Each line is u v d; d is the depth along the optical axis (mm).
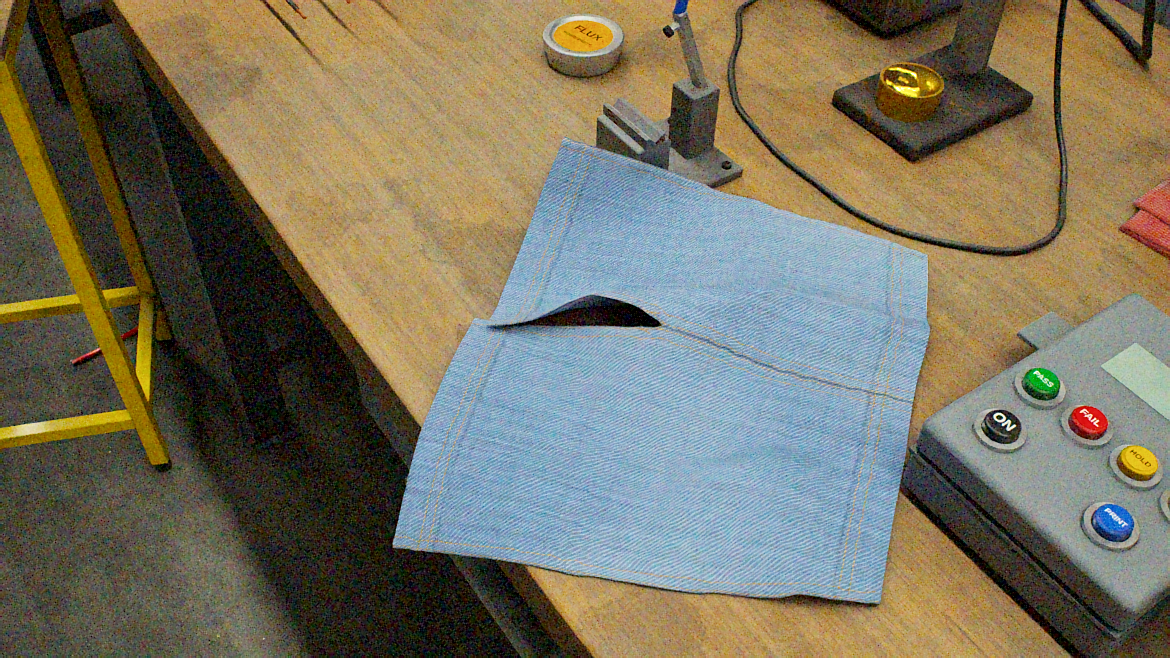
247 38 921
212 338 1905
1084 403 587
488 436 634
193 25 934
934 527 605
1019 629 562
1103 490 548
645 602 569
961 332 708
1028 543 545
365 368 703
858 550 589
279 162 808
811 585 566
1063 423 573
